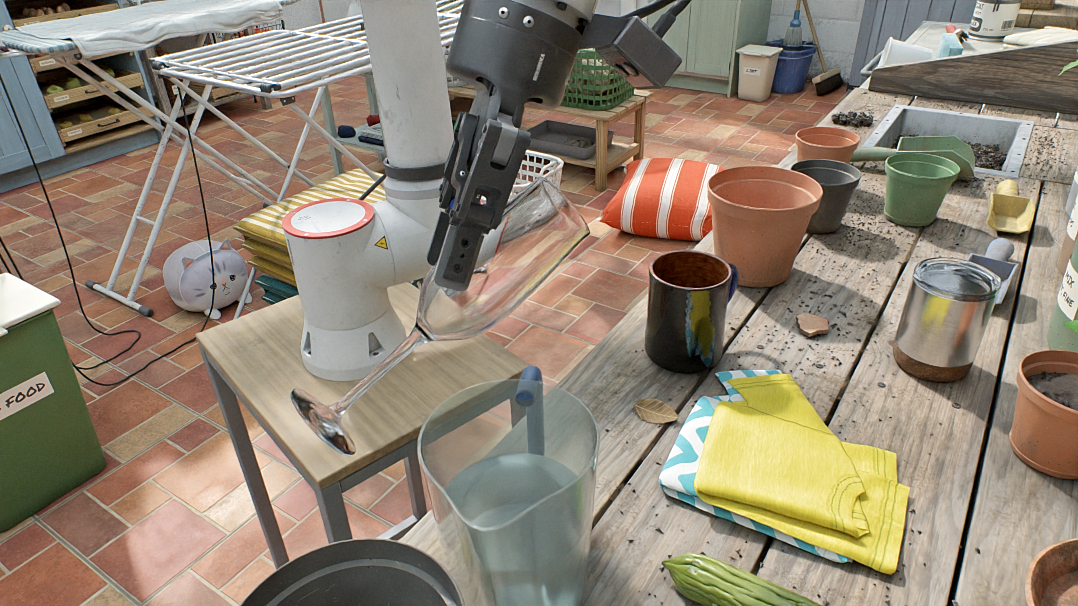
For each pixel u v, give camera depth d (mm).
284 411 934
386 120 917
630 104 3301
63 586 1618
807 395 706
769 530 562
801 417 665
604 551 557
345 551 434
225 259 2519
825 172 1015
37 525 1770
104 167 3839
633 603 518
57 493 1832
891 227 1003
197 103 4342
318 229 901
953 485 603
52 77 4014
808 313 828
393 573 436
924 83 1479
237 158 3896
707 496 577
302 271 922
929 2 3806
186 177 3684
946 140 1142
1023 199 997
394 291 1181
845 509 568
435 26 883
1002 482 605
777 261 851
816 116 4176
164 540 1716
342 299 935
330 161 3815
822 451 621
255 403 949
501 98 416
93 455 1880
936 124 1412
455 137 463
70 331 2499
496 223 414
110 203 3430
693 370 730
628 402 705
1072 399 594
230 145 4077
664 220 2863
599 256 2835
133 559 1673
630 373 744
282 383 984
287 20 5187
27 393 1685
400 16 849
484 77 416
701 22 4427
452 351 1034
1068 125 1320
